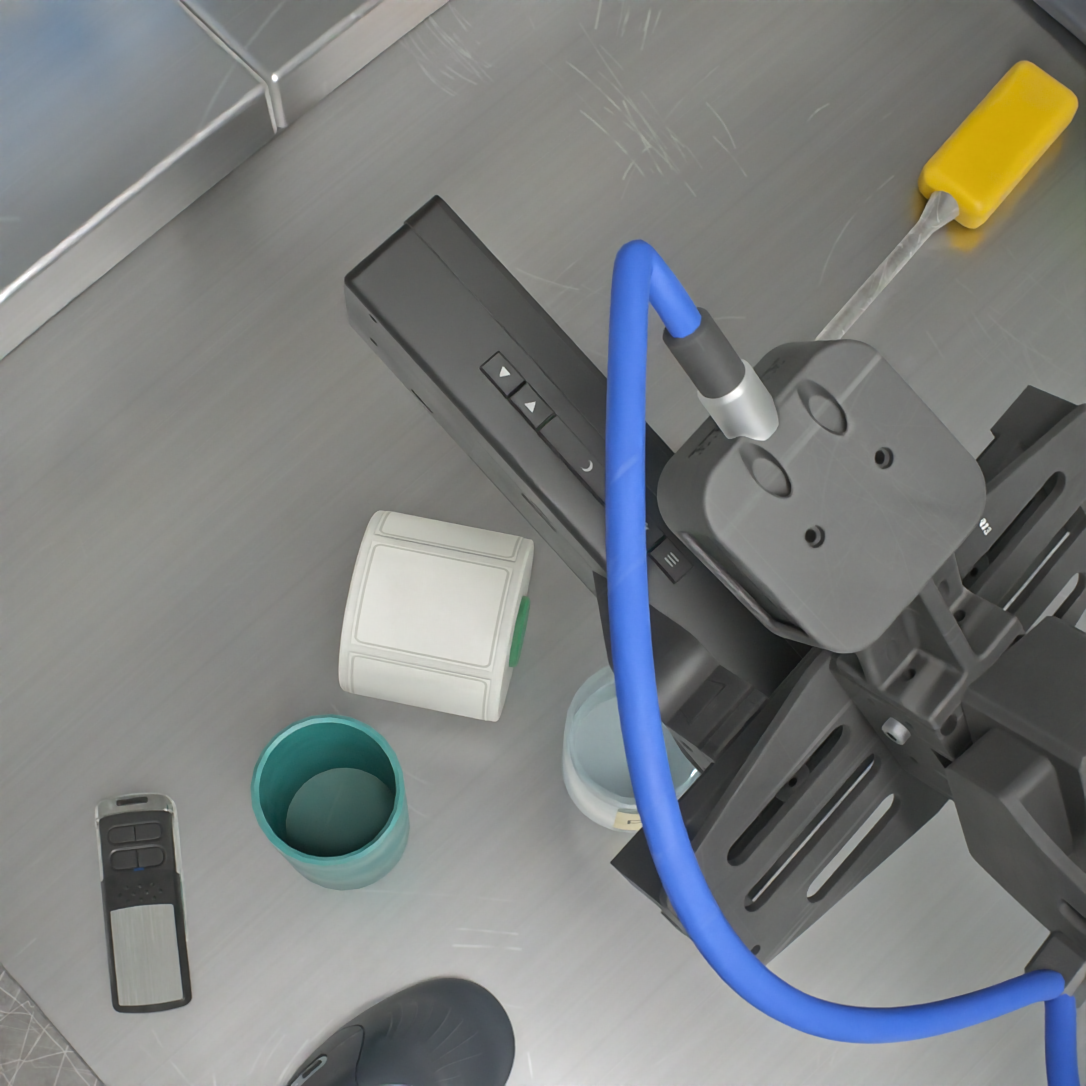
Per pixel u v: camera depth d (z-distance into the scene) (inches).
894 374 14.30
